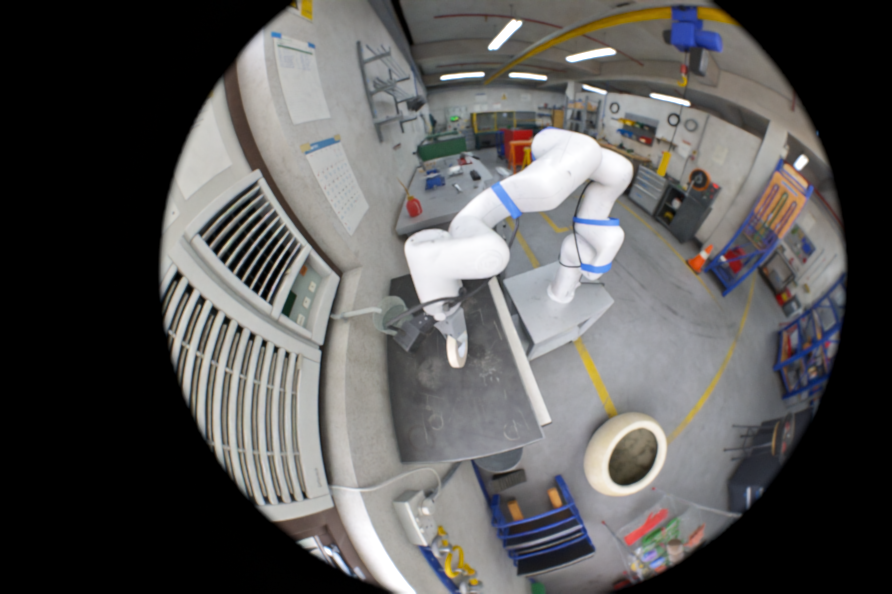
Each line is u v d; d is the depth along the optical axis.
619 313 1.341
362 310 0.352
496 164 4.027
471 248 0.228
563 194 0.250
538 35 1.207
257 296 0.108
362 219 0.508
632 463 0.493
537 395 0.410
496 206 0.314
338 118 0.293
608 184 0.320
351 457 0.138
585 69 1.994
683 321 1.181
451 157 1.680
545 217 2.292
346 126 0.350
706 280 1.464
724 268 1.406
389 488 0.150
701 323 1.116
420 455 0.267
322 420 0.170
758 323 0.806
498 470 0.525
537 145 0.282
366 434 0.216
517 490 0.538
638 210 2.546
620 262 1.732
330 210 0.327
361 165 0.497
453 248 0.224
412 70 1.355
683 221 1.799
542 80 3.661
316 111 0.184
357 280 0.438
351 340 0.327
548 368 1.109
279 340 0.135
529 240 1.986
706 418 0.519
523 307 0.724
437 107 4.201
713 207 1.453
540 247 1.906
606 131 3.009
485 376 0.429
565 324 0.664
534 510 0.417
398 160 0.988
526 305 0.730
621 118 2.339
